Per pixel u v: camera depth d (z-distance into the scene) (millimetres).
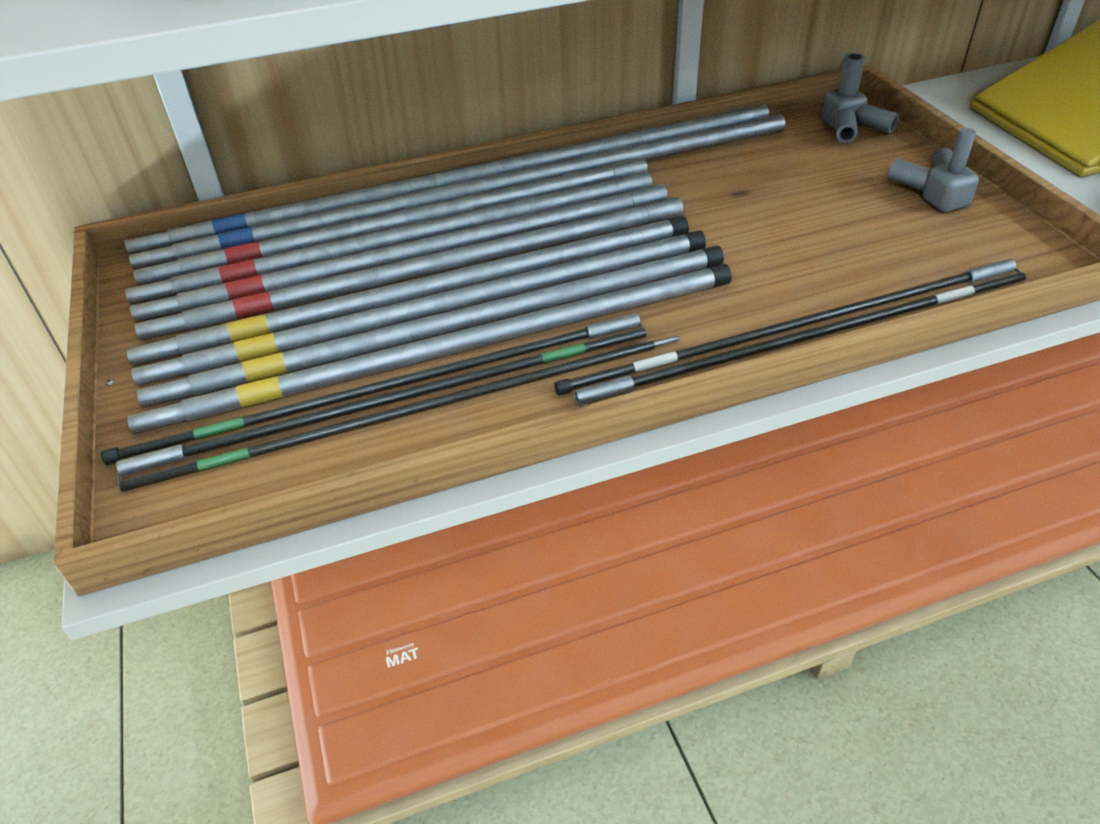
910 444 1183
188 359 779
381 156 1002
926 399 1244
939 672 1041
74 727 1030
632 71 1039
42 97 844
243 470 704
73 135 876
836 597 1017
